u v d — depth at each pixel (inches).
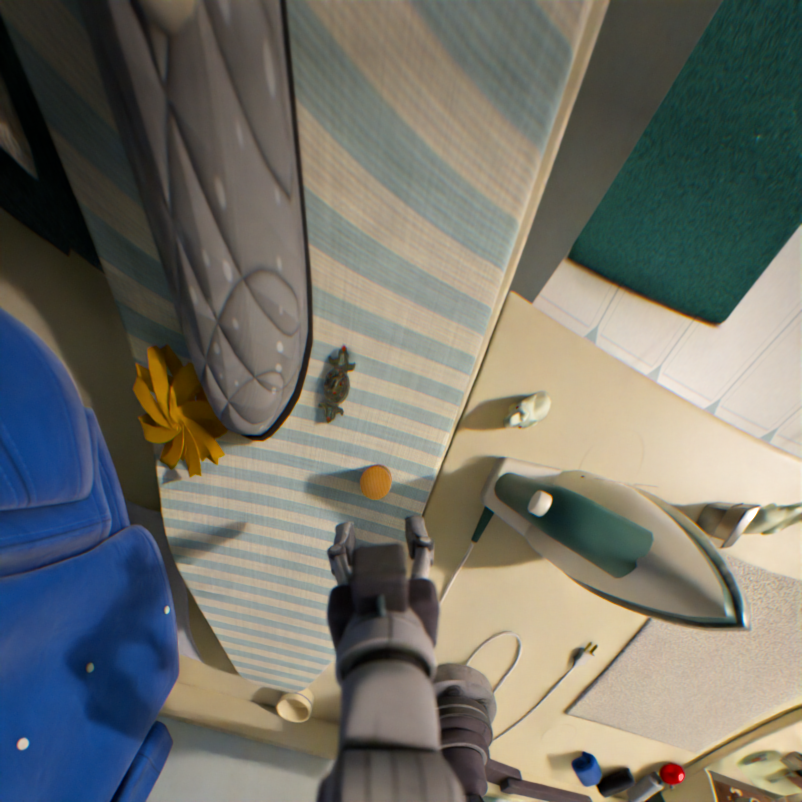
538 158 5.92
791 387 27.58
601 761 26.67
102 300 8.91
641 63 11.43
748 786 25.98
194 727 22.59
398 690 4.20
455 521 13.77
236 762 21.82
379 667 4.35
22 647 6.91
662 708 20.75
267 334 6.25
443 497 13.00
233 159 5.02
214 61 4.72
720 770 25.05
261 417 7.77
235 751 22.37
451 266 6.52
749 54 20.39
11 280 9.07
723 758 23.71
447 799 3.38
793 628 14.71
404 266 6.56
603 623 16.65
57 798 9.66
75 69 6.10
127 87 4.95
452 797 3.48
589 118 12.40
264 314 6.01
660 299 24.18
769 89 20.84
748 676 17.44
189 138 4.95
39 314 9.34
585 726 23.44
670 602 7.05
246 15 4.69
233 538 12.65
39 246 8.60
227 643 17.23
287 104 5.23
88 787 11.05
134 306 7.38
